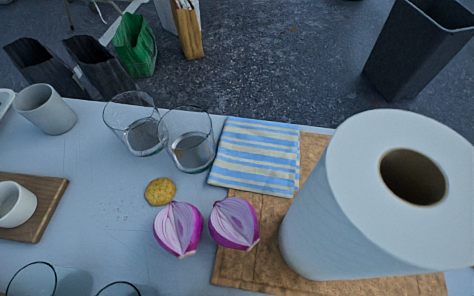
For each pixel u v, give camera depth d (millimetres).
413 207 135
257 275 324
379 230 128
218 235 296
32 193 372
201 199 386
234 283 320
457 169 146
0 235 348
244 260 334
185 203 328
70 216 375
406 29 1190
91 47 1254
